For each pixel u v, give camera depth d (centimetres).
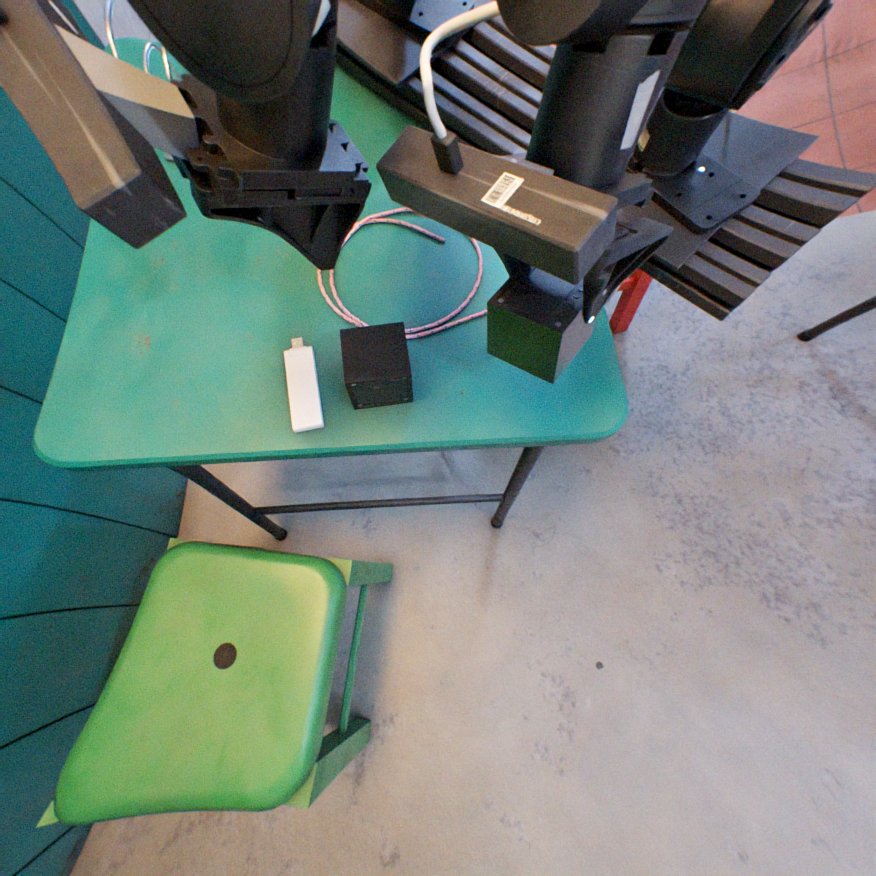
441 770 96.0
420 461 120.4
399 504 90.5
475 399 47.9
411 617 106.5
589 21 17.5
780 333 132.9
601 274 24.6
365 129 63.2
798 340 131.9
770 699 101.0
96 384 49.2
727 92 41.9
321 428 46.9
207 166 23.9
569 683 101.2
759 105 163.8
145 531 101.0
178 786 59.0
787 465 118.7
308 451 46.3
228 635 64.8
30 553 74.8
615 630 104.9
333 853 92.7
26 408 73.6
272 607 65.9
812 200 51.0
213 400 48.3
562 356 34.6
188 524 115.3
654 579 108.8
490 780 95.4
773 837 95.0
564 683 101.2
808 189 51.5
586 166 25.1
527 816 93.8
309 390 47.3
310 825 93.9
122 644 94.7
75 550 82.3
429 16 61.7
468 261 54.6
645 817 94.3
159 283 54.1
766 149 53.0
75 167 20.1
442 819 93.6
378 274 54.1
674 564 110.0
